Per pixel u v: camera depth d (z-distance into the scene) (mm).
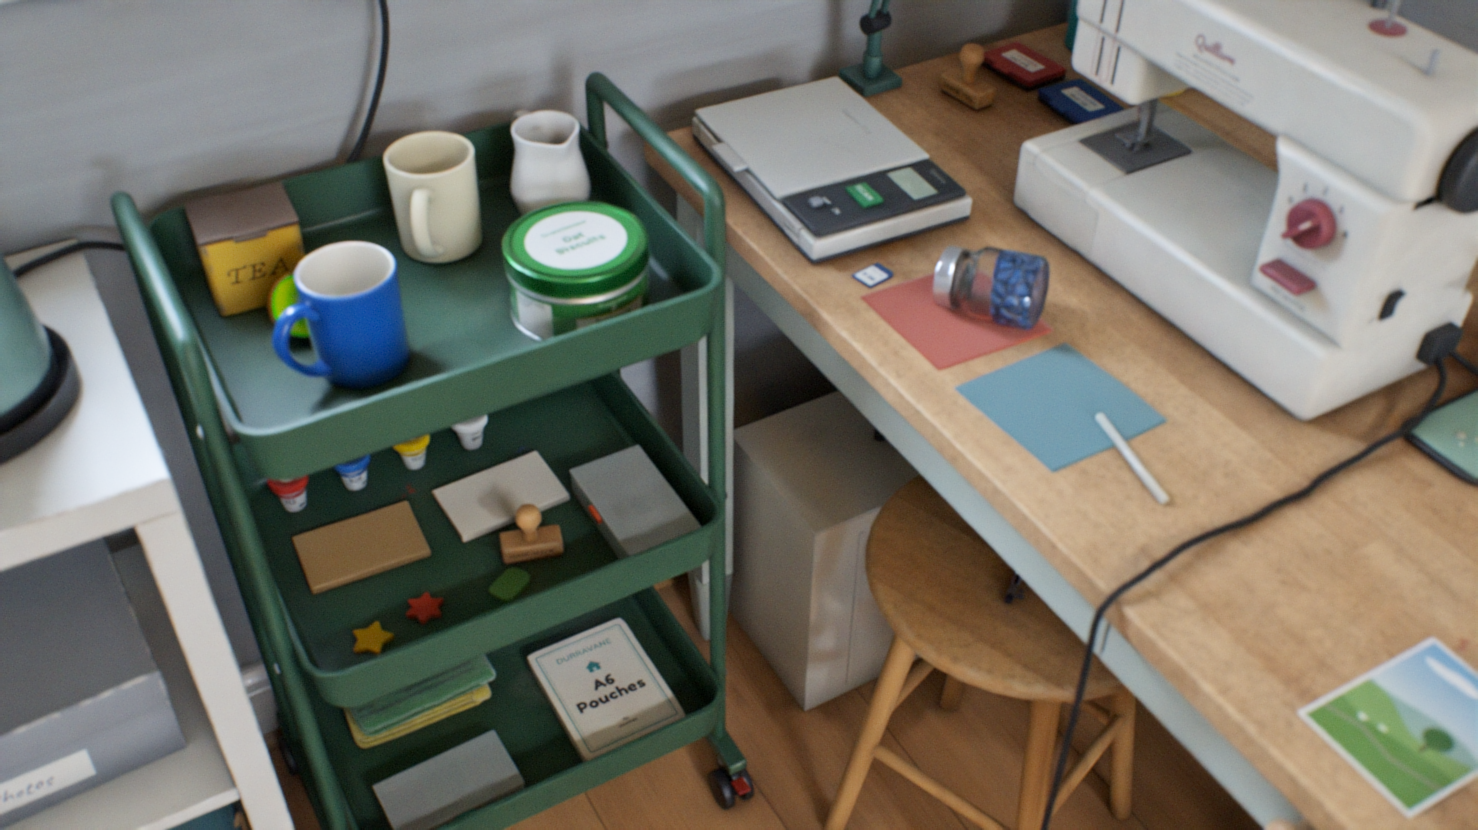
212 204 1232
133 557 1481
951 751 1772
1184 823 1695
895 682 1488
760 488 1703
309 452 1077
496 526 1436
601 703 1598
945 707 1817
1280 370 1109
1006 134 1461
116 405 1096
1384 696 914
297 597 1369
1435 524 1034
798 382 1918
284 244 1225
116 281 1341
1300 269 1077
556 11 1409
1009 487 1062
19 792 1221
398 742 1580
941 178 1328
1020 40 1623
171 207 1326
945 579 1382
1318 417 1124
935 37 1680
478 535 1430
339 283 1180
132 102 1251
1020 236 1318
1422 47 1032
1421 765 874
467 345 1215
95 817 1244
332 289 1179
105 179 1279
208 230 1201
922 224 1307
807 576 1664
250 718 1220
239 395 1163
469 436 1512
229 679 1182
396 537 1418
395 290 1138
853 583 1702
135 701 1232
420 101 1391
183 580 1097
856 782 1604
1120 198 1228
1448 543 1020
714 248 1220
